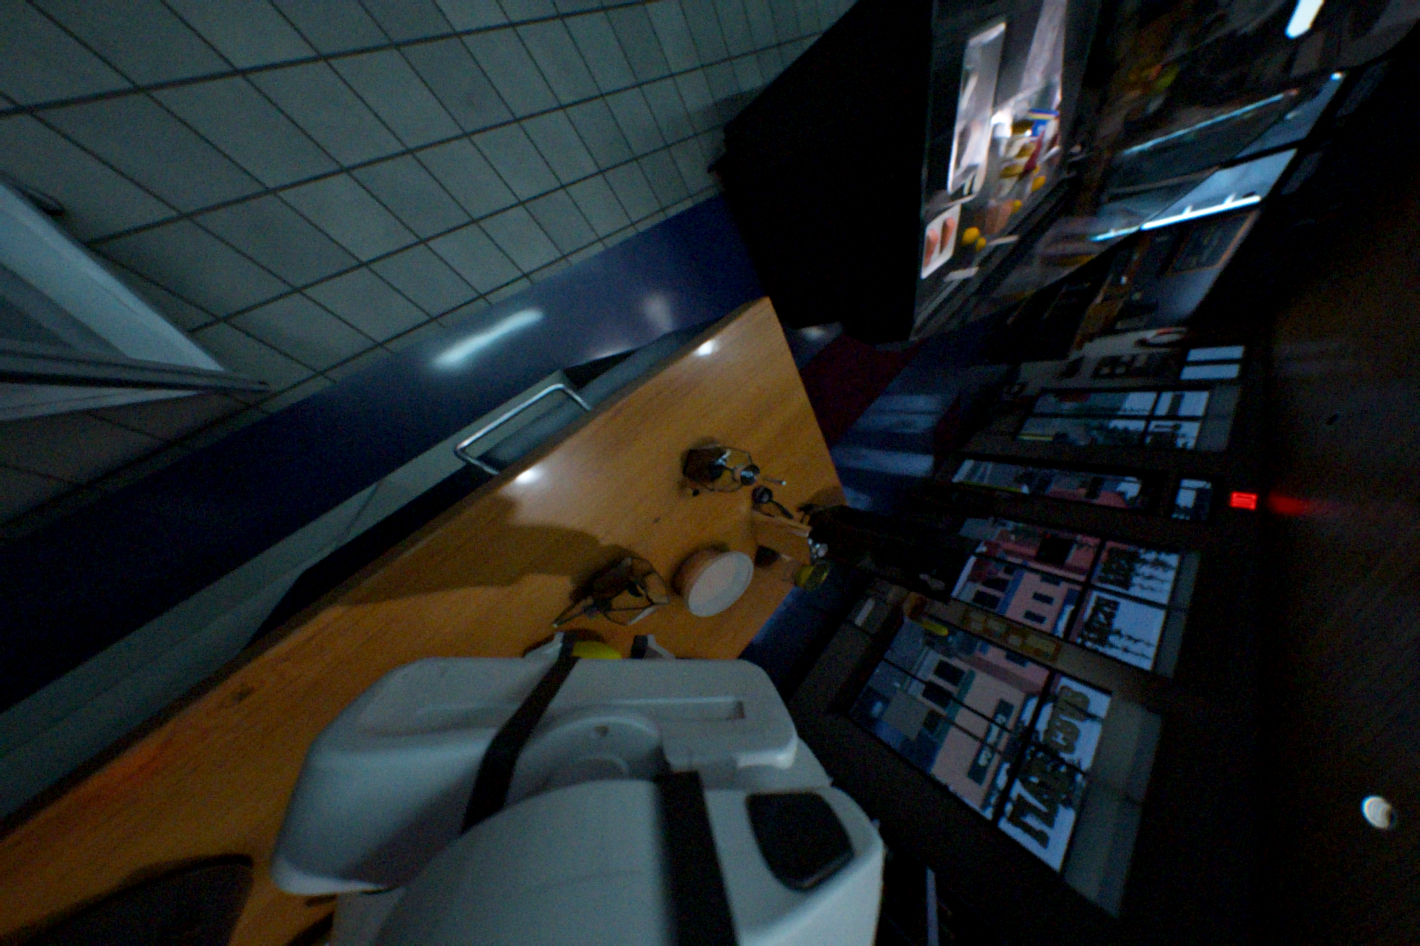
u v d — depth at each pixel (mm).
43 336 401
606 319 1054
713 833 75
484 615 261
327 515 708
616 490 303
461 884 65
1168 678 2630
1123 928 1987
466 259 792
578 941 55
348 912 237
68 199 489
